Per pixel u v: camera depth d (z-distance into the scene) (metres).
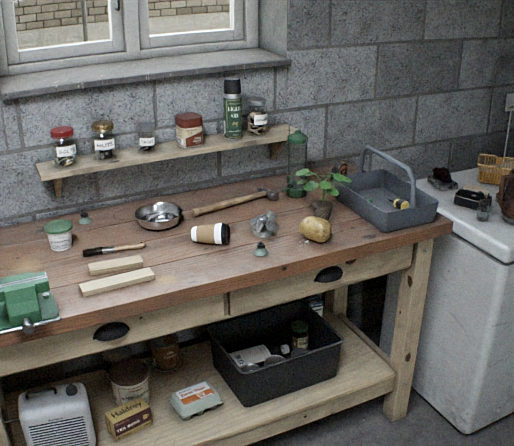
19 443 1.943
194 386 2.129
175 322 1.740
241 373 2.045
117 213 2.062
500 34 2.627
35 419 1.781
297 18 2.162
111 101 1.982
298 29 2.181
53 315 1.494
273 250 1.835
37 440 1.811
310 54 2.244
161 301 1.624
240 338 2.368
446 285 2.221
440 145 2.720
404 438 2.319
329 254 1.824
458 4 2.456
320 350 2.159
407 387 2.346
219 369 2.277
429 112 2.614
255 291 1.826
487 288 2.028
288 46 2.192
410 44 2.428
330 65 2.301
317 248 1.846
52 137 1.864
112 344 1.674
